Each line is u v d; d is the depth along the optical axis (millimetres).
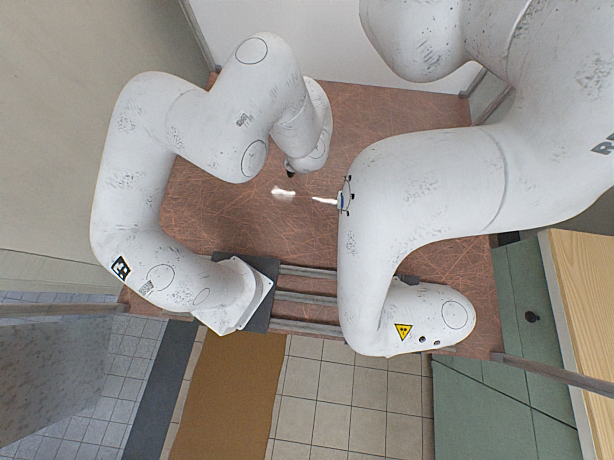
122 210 277
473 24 144
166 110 216
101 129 638
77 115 575
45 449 1130
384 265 152
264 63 207
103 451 1132
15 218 487
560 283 583
